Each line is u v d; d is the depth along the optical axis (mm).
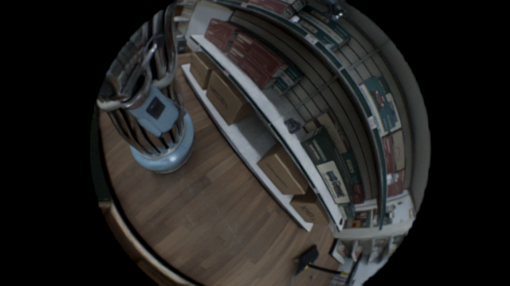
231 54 542
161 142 327
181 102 336
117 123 115
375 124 226
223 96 672
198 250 453
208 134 838
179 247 388
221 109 768
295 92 682
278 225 871
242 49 482
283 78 582
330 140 547
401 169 269
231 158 881
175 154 459
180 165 558
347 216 629
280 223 890
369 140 480
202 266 389
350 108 491
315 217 751
